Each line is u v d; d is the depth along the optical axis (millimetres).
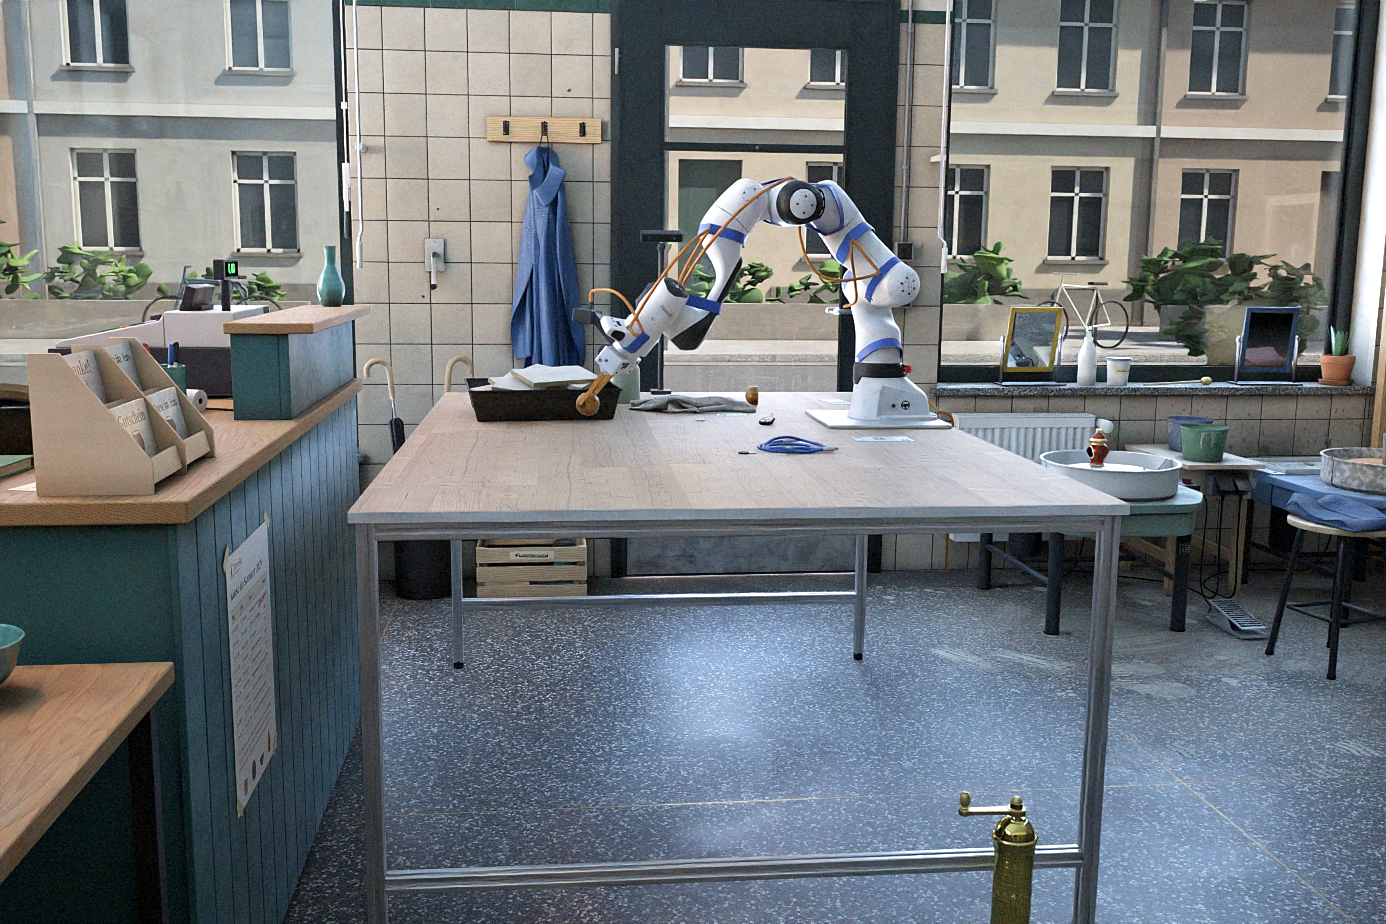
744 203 2943
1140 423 5138
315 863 2629
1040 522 2150
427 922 2402
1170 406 5141
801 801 2951
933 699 3643
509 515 2041
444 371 4784
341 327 3112
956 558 5138
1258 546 4862
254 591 2123
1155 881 2587
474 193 4694
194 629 1760
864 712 3533
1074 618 4480
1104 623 2191
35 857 1736
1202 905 2493
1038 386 5068
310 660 2643
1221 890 2553
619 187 4739
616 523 2071
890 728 3415
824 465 2514
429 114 4631
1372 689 3764
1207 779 3099
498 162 4687
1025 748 3284
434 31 4588
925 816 2878
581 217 4753
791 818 2861
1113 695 3691
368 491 2193
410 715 3477
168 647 1712
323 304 3168
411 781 3042
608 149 4725
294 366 2508
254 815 2116
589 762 3167
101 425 1680
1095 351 5095
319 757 2740
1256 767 3175
